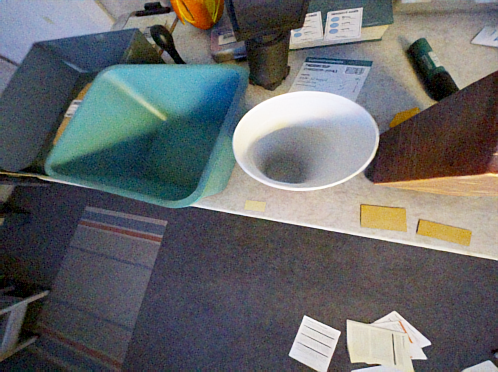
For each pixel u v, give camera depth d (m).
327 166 0.095
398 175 0.122
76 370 0.874
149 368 0.809
